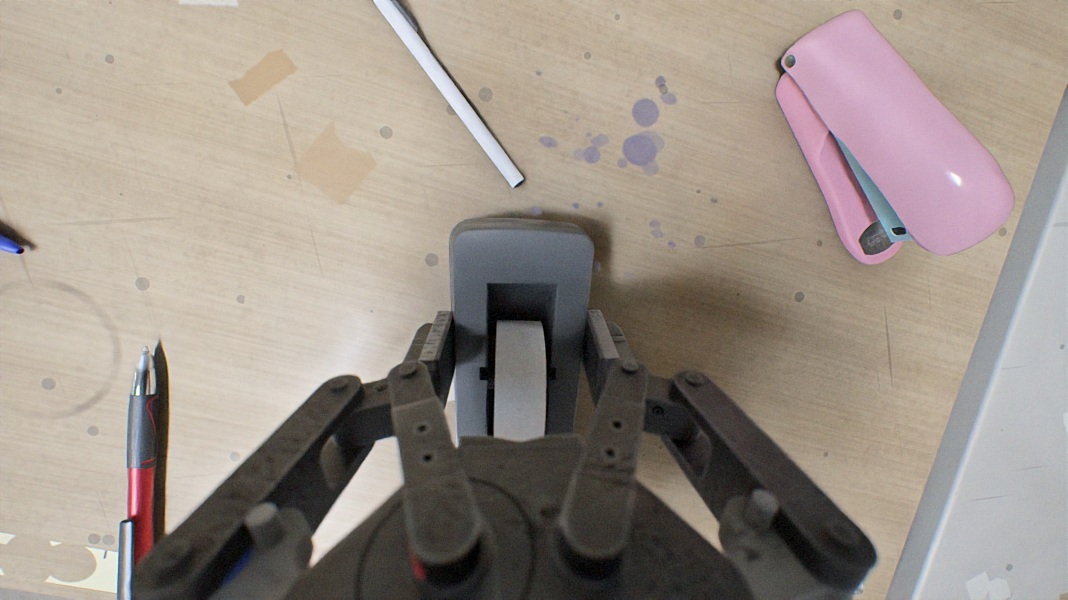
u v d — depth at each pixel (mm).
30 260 176
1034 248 228
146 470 181
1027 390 233
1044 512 242
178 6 172
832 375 219
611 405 97
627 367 117
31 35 168
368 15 180
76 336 181
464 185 191
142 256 180
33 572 188
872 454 226
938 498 241
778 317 213
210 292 184
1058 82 216
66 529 188
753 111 201
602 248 200
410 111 185
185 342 185
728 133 201
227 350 187
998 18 209
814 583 72
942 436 247
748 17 196
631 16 191
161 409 187
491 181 192
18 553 187
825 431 222
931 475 248
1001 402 232
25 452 183
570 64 190
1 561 186
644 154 197
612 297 203
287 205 184
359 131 184
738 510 85
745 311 211
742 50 198
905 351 222
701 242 205
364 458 114
